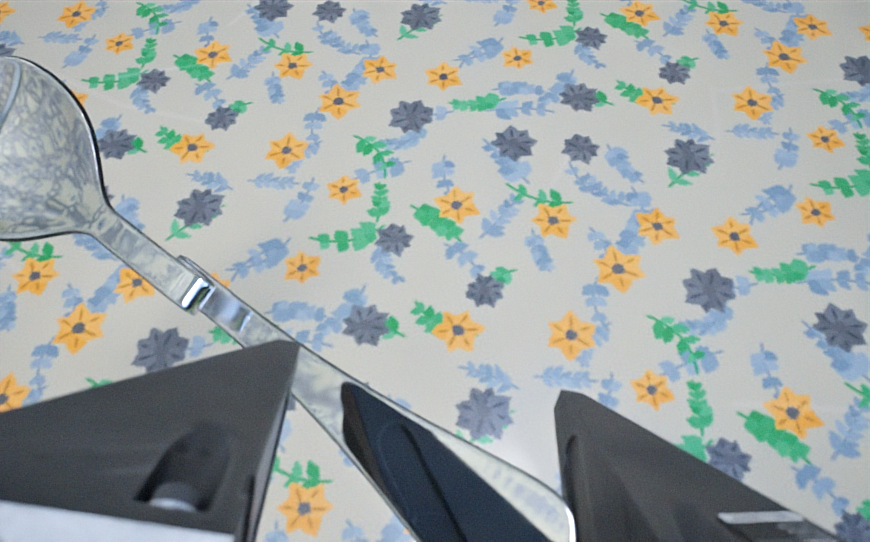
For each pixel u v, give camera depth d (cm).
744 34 36.4
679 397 26.9
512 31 36.9
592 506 11.4
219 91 35.3
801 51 35.7
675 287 29.2
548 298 29.1
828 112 33.7
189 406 10.0
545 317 28.7
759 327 28.3
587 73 35.3
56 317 29.2
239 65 36.1
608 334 28.3
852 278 29.3
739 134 33.2
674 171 32.2
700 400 26.8
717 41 36.2
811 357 27.6
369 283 29.7
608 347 28.0
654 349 27.9
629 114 33.9
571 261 30.0
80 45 37.1
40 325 29.1
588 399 13.7
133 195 32.2
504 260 30.1
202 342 28.5
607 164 32.5
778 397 26.8
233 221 31.4
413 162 32.8
